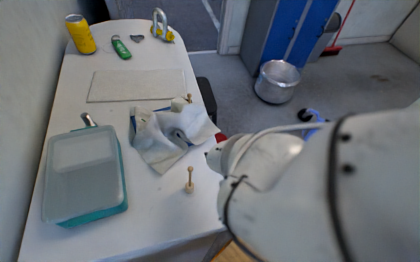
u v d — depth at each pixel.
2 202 0.390
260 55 1.974
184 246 0.521
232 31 2.201
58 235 0.409
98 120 0.579
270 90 1.875
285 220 0.116
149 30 0.871
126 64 0.730
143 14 2.818
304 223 0.108
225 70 2.239
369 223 0.097
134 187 0.476
